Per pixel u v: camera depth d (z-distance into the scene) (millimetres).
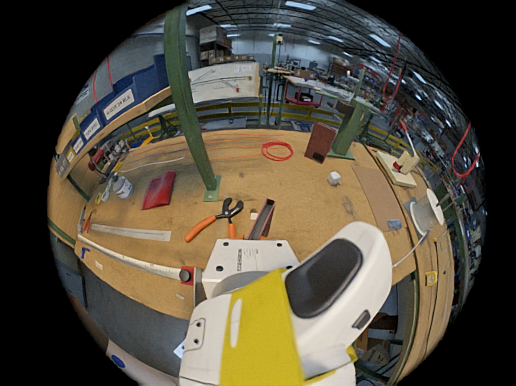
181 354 223
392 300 849
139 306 676
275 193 402
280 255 123
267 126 2211
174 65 90
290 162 476
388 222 371
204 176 330
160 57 65
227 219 339
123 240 272
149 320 631
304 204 390
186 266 252
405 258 305
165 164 445
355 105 315
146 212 335
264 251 128
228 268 97
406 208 421
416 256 307
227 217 338
